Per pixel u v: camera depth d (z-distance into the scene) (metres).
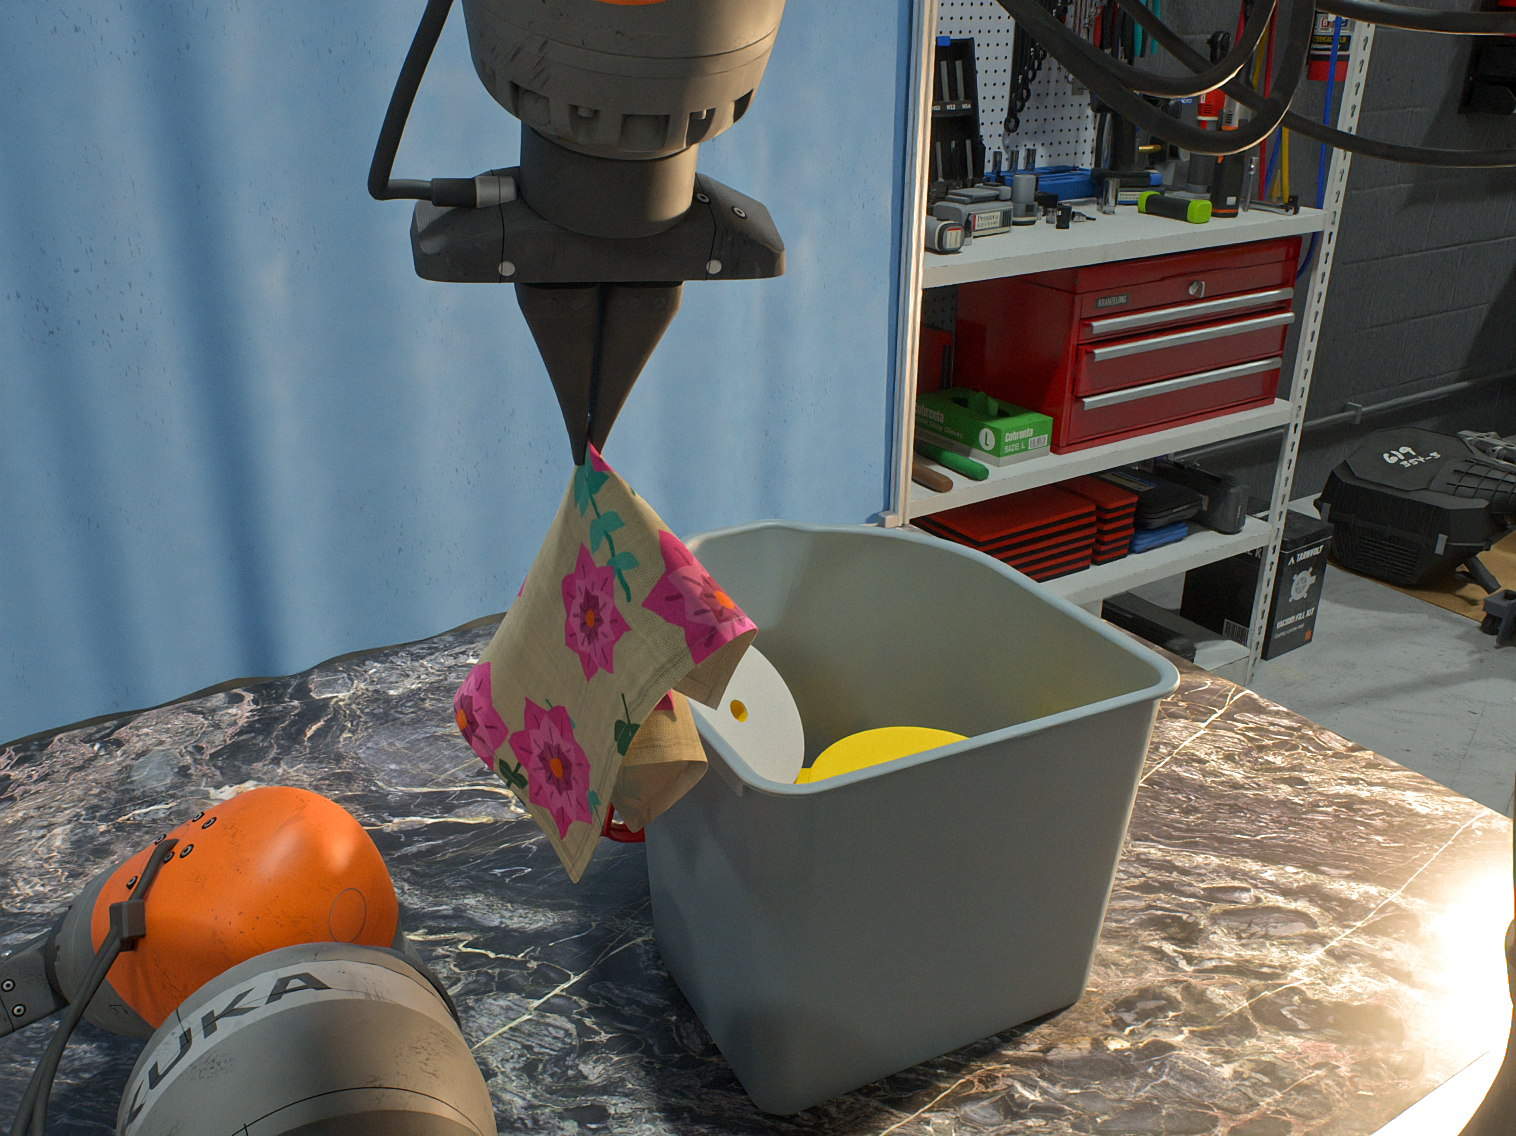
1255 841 1.094
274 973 0.512
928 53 1.504
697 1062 0.868
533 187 0.453
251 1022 0.481
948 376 2.533
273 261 1.216
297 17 1.162
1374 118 3.546
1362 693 2.881
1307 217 2.467
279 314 1.235
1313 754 1.218
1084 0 2.527
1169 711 1.290
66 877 1.047
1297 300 3.637
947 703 1.031
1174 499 2.655
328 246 1.242
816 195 1.521
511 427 1.415
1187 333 2.409
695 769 0.637
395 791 1.159
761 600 1.042
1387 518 3.316
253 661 1.344
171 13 1.107
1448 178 3.822
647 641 0.536
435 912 1.008
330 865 0.639
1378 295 3.835
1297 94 3.346
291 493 1.296
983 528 2.417
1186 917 1.004
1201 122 2.469
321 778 1.178
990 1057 0.873
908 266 1.595
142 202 1.150
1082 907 0.867
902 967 0.807
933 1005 0.841
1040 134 2.842
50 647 1.229
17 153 1.082
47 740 1.237
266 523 1.289
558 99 0.401
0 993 0.739
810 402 1.620
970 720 1.015
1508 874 1.055
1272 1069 0.864
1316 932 0.989
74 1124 0.822
